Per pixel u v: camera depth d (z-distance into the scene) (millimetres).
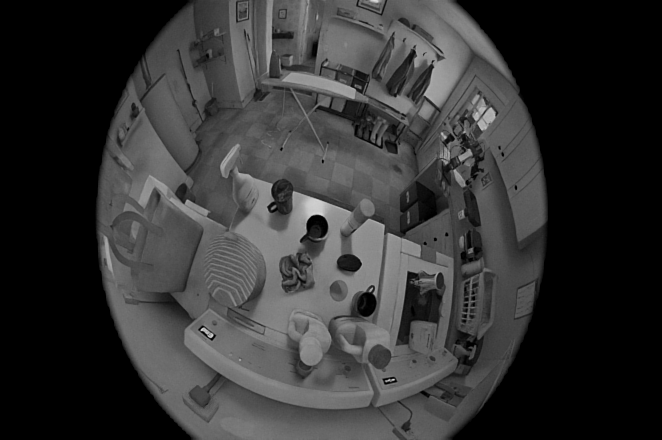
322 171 1810
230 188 1532
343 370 373
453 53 586
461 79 833
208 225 577
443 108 1470
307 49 2844
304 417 260
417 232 1350
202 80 1311
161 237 276
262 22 986
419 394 326
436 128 1705
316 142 1962
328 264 569
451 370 291
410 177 2111
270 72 972
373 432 168
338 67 1536
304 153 1860
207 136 1732
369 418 257
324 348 298
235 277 363
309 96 2377
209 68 1190
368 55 1386
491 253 604
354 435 170
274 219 590
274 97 2236
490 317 371
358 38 1187
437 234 1032
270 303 483
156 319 232
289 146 1863
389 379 341
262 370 293
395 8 524
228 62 1203
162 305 357
